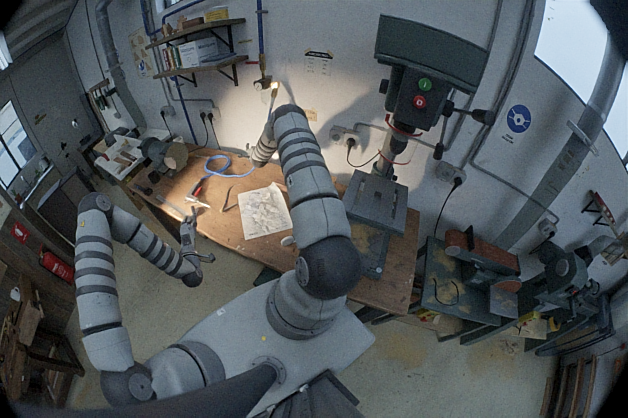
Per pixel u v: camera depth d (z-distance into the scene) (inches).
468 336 42.99
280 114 18.43
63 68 36.79
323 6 18.27
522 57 9.76
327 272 11.69
